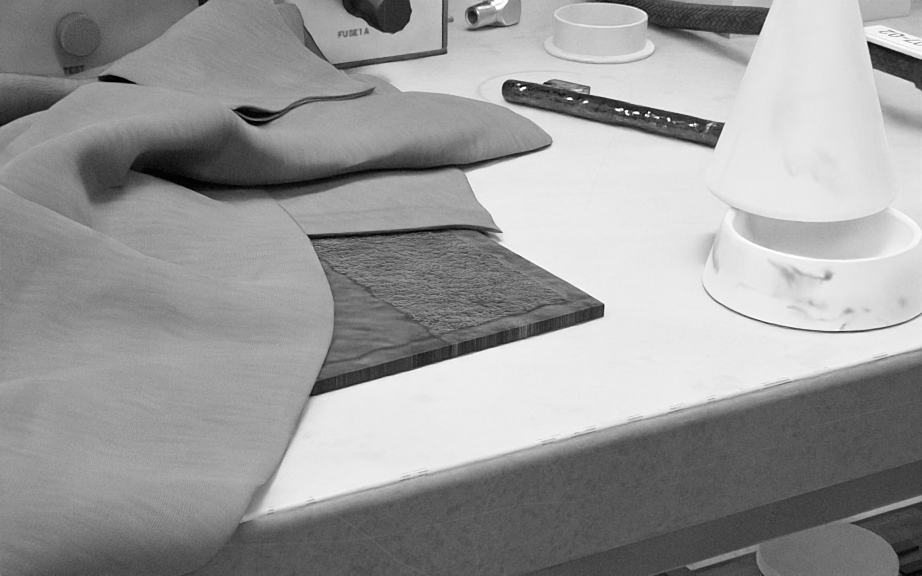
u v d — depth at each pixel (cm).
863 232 60.2
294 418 49.6
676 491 52.0
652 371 53.3
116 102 62.9
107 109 62.7
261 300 54.1
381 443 49.2
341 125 66.9
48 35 73.4
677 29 86.6
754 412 52.4
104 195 59.2
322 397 51.6
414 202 63.4
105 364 51.4
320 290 56.6
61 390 49.0
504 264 59.3
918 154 70.9
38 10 72.9
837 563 140.9
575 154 70.4
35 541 41.7
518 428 50.1
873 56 74.9
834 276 55.6
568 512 50.3
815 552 142.3
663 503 51.9
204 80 69.6
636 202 65.8
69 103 63.0
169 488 44.0
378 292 57.1
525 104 75.7
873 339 55.5
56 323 52.8
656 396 51.9
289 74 72.9
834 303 55.7
